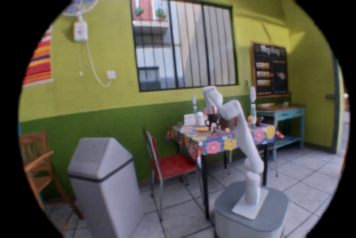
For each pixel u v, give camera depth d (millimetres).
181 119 1913
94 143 1006
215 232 1013
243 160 2288
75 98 1460
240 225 815
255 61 2193
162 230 1136
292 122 2706
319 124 2217
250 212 869
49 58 1302
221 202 1015
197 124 1640
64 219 1233
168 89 1858
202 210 1331
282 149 2511
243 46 2112
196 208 1367
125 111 1661
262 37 2225
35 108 1318
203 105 1999
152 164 1431
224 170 2045
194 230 1111
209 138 1101
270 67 2322
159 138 1842
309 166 1801
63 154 1477
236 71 2185
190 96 1916
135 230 1146
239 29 2052
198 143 1035
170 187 1765
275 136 1314
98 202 914
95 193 902
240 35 2071
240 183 1217
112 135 1643
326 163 1771
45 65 1297
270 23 2258
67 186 1523
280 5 2316
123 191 1054
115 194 972
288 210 1155
